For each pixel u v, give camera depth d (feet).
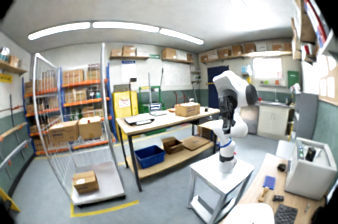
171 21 6.695
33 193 1.935
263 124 7.458
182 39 10.063
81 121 3.213
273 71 12.421
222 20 5.885
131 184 4.588
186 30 8.107
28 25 1.700
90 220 2.270
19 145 3.094
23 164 2.987
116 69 9.760
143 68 11.141
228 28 6.859
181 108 5.112
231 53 10.545
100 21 5.193
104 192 3.350
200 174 2.516
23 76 4.007
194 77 14.142
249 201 1.107
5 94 1.897
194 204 2.938
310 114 2.064
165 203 3.532
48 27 3.251
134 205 3.398
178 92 13.814
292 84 5.327
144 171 4.603
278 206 0.699
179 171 5.477
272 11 2.833
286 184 0.938
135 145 8.690
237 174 2.195
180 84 13.823
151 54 11.333
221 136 2.356
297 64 4.593
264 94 8.331
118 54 8.776
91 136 3.114
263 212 0.399
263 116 7.416
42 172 3.740
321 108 1.283
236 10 4.309
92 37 7.124
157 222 2.674
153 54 11.464
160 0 4.318
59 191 3.053
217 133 2.432
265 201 0.950
